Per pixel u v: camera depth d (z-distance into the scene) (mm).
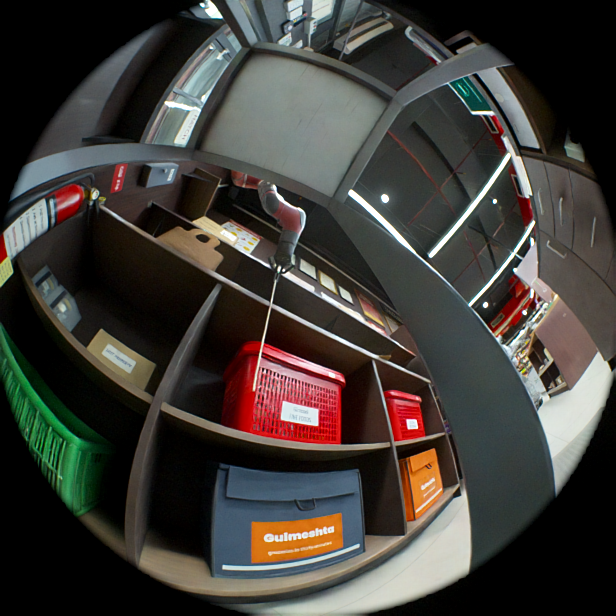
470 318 52
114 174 313
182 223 813
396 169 2385
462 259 3369
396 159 2269
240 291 553
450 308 62
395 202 2764
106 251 411
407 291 92
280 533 160
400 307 94
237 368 528
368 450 450
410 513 281
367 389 711
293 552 120
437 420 820
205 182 992
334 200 356
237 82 194
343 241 3269
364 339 1390
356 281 2900
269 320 627
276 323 635
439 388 54
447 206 2670
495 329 3994
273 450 365
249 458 496
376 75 1214
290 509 222
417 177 2419
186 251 649
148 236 422
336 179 381
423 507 300
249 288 1091
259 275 1038
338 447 381
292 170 367
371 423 594
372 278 3753
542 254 369
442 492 395
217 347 725
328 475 325
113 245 404
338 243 3294
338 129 299
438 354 61
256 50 118
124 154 112
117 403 314
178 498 230
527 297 2868
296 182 362
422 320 76
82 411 180
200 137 273
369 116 269
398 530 194
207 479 278
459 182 2227
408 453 834
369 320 2159
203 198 1063
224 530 123
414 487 380
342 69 168
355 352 745
